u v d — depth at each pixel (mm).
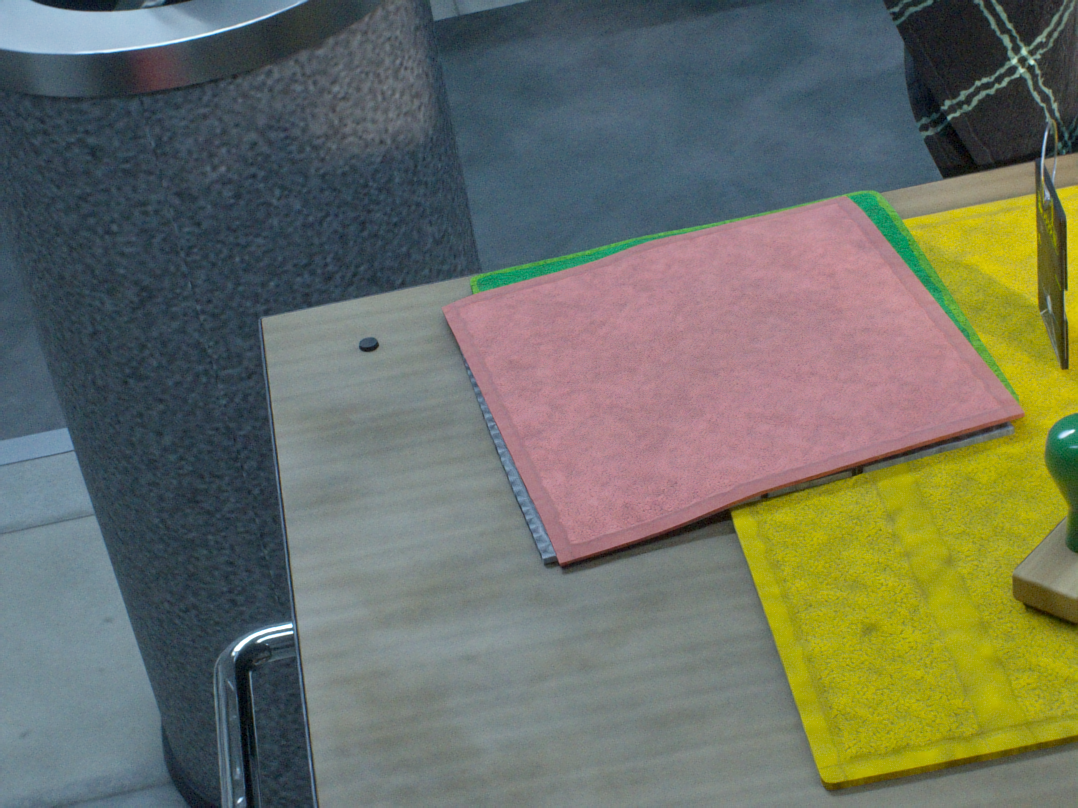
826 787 866
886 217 1159
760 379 1057
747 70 3224
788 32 3299
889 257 1124
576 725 911
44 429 2735
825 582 954
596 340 1105
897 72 3167
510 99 3243
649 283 1133
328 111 1756
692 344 1085
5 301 2978
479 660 949
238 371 1839
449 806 884
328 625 978
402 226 1851
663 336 1095
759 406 1040
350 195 1799
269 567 1951
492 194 3040
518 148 3129
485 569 995
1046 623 918
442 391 1105
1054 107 1230
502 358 1103
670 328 1099
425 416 1091
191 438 1880
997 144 1224
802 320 1090
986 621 923
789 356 1068
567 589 978
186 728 2127
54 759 2276
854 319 1086
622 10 3420
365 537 1023
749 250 1145
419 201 1862
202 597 1987
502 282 1162
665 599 965
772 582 958
